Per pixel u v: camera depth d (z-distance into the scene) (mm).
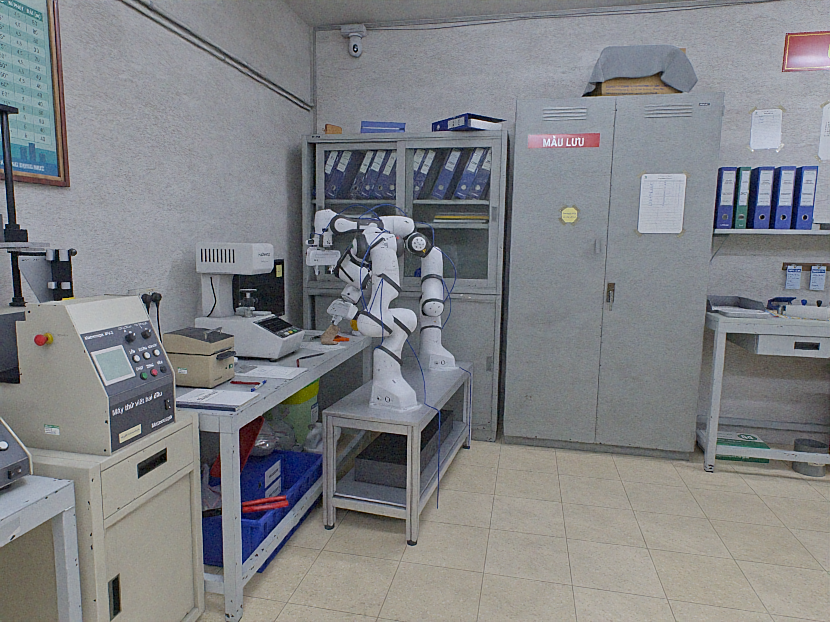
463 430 2906
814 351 2593
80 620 1169
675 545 2083
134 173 1989
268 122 2973
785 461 2915
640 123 2716
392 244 2212
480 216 3071
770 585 1849
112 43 1861
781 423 3126
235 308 2484
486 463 2817
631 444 2914
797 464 2773
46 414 1232
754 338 2668
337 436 2552
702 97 2645
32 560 1211
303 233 3187
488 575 1875
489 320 3031
